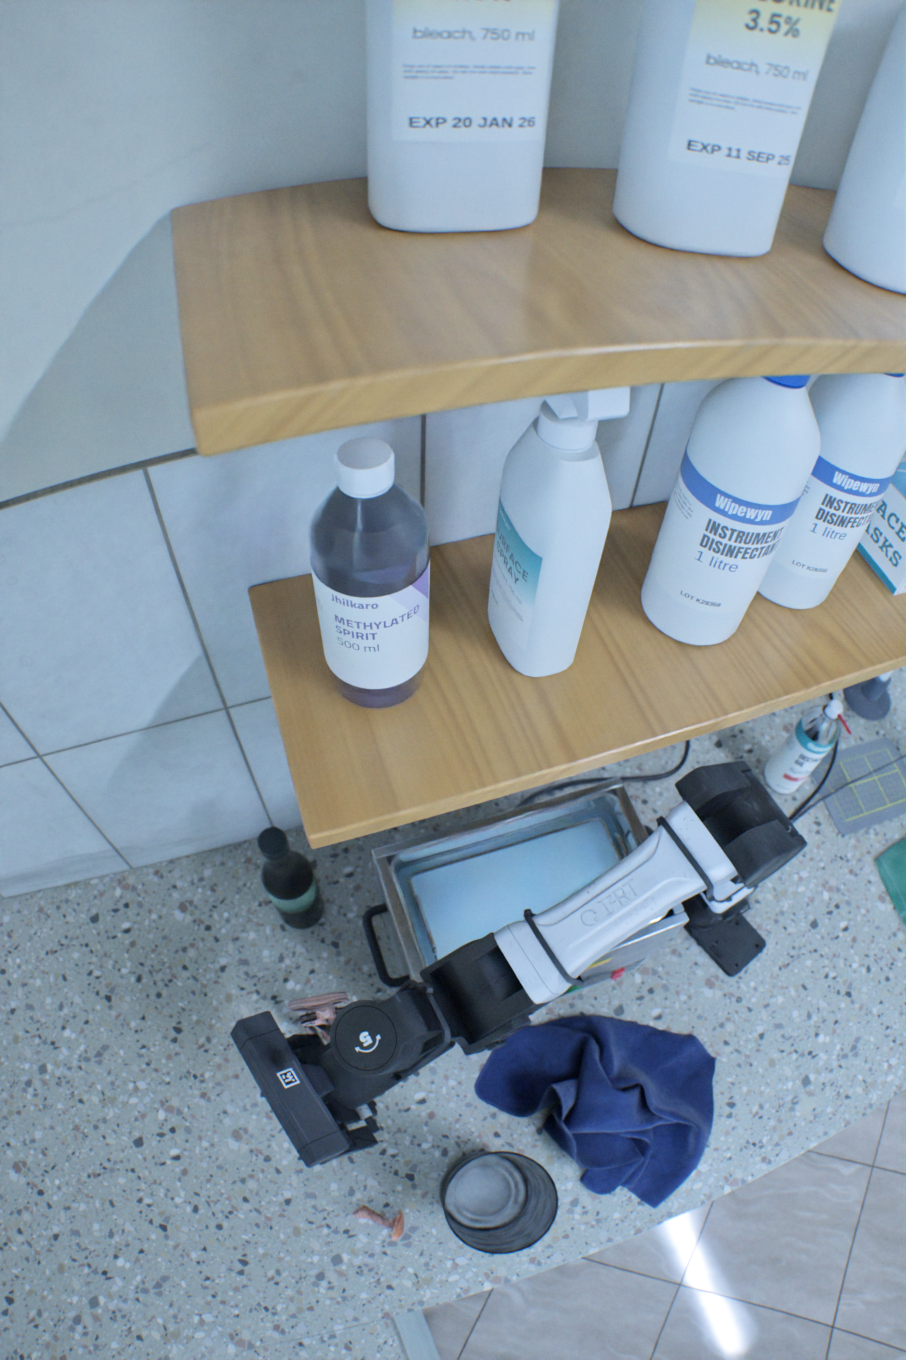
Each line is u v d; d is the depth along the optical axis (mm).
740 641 585
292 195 339
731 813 574
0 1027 787
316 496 552
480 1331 1232
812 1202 1380
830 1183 1404
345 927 902
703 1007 849
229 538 556
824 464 490
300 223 311
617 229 318
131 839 868
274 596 596
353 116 334
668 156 266
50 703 630
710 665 569
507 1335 1227
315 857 954
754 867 499
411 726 530
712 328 260
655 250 305
